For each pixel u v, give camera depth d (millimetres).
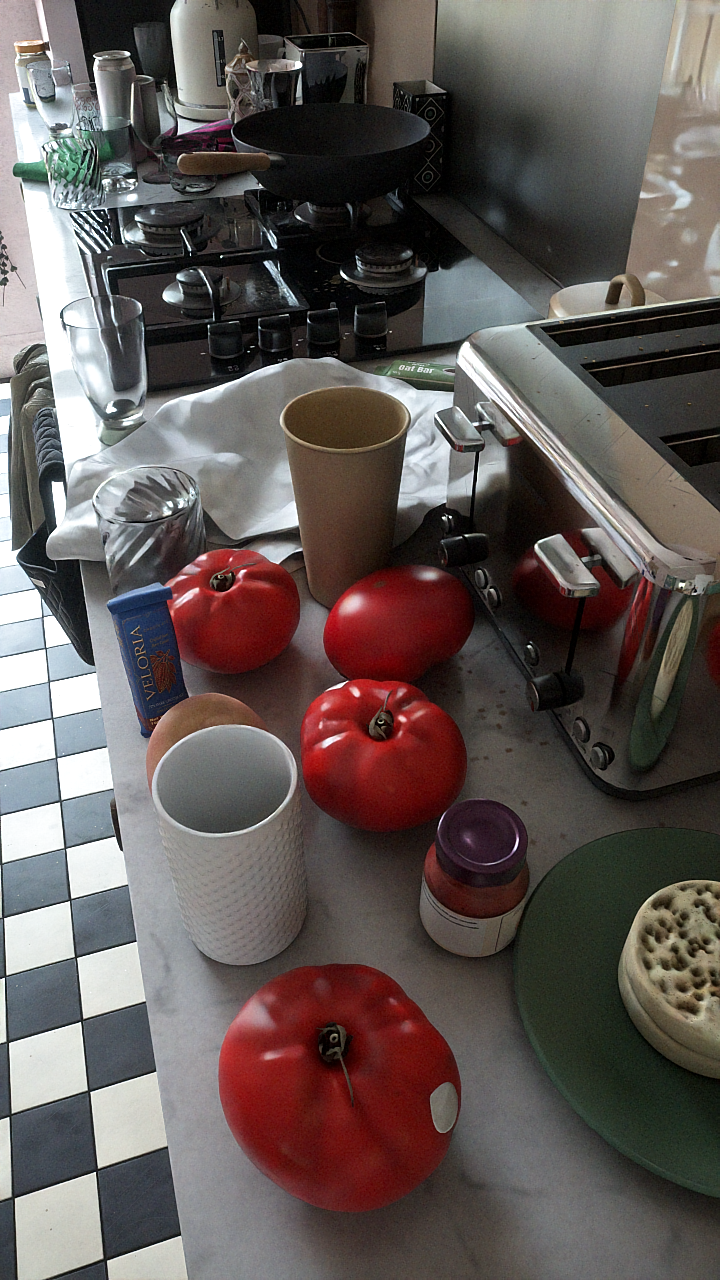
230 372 1003
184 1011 486
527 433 567
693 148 892
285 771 471
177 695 611
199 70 1742
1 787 1736
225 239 1301
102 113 1542
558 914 512
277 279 1194
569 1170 429
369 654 612
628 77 971
